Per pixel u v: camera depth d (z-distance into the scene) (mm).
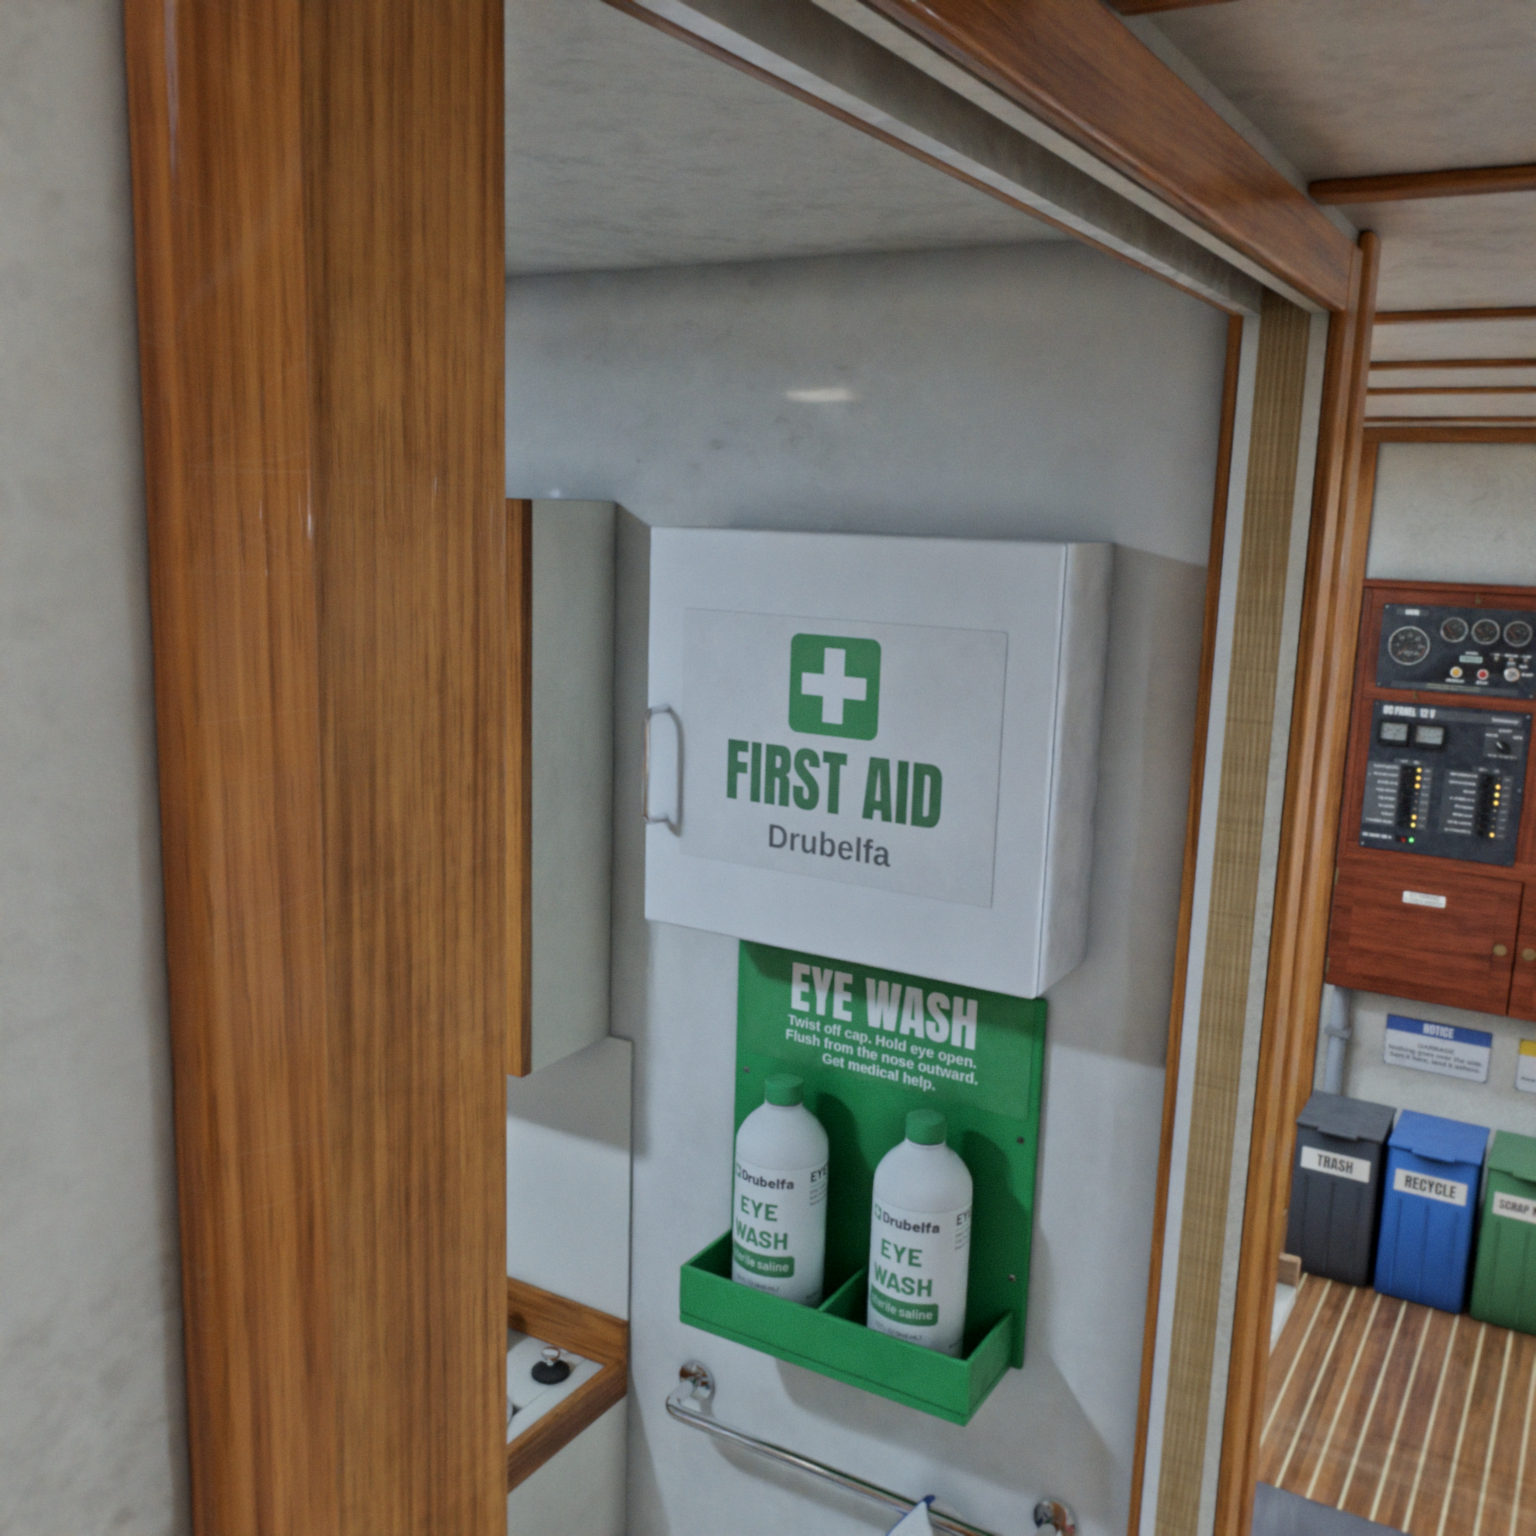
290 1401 284
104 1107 254
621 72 756
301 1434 288
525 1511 1480
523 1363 1620
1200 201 710
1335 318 1055
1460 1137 3448
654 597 1300
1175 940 1232
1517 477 3383
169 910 256
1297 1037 1238
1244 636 1119
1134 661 1216
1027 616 1124
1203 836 1157
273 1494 283
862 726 1210
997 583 1133
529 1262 1665
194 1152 262
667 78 765
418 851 337
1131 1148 1278
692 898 1324
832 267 1306
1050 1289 1337
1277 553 1099
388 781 326
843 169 962
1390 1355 3220
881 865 1219
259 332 248
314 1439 291
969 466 1267
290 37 247
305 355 257
